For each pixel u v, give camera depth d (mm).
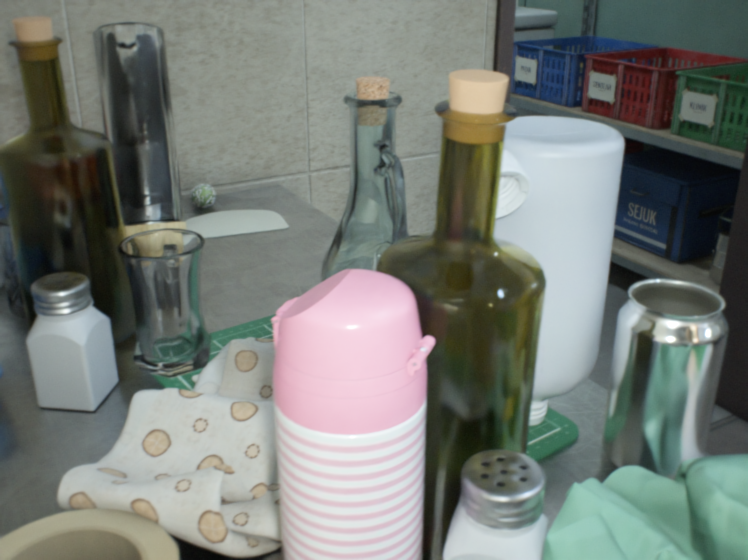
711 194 2700
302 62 1102
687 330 486
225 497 491
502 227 509
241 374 612
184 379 651
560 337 525
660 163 2829
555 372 536
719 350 495
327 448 350
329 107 1145
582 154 479
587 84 2829
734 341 2105
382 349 338
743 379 2104
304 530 374
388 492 363
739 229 2025
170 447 538
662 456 517
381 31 1144
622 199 2899
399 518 373
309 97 1124
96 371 612
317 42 1102
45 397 613
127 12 970
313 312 338
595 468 549
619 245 2902
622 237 2939
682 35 3008
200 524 454
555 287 511
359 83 615
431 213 1300
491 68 1260
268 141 1117
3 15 906
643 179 2778
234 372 615
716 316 494
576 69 2884
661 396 501
